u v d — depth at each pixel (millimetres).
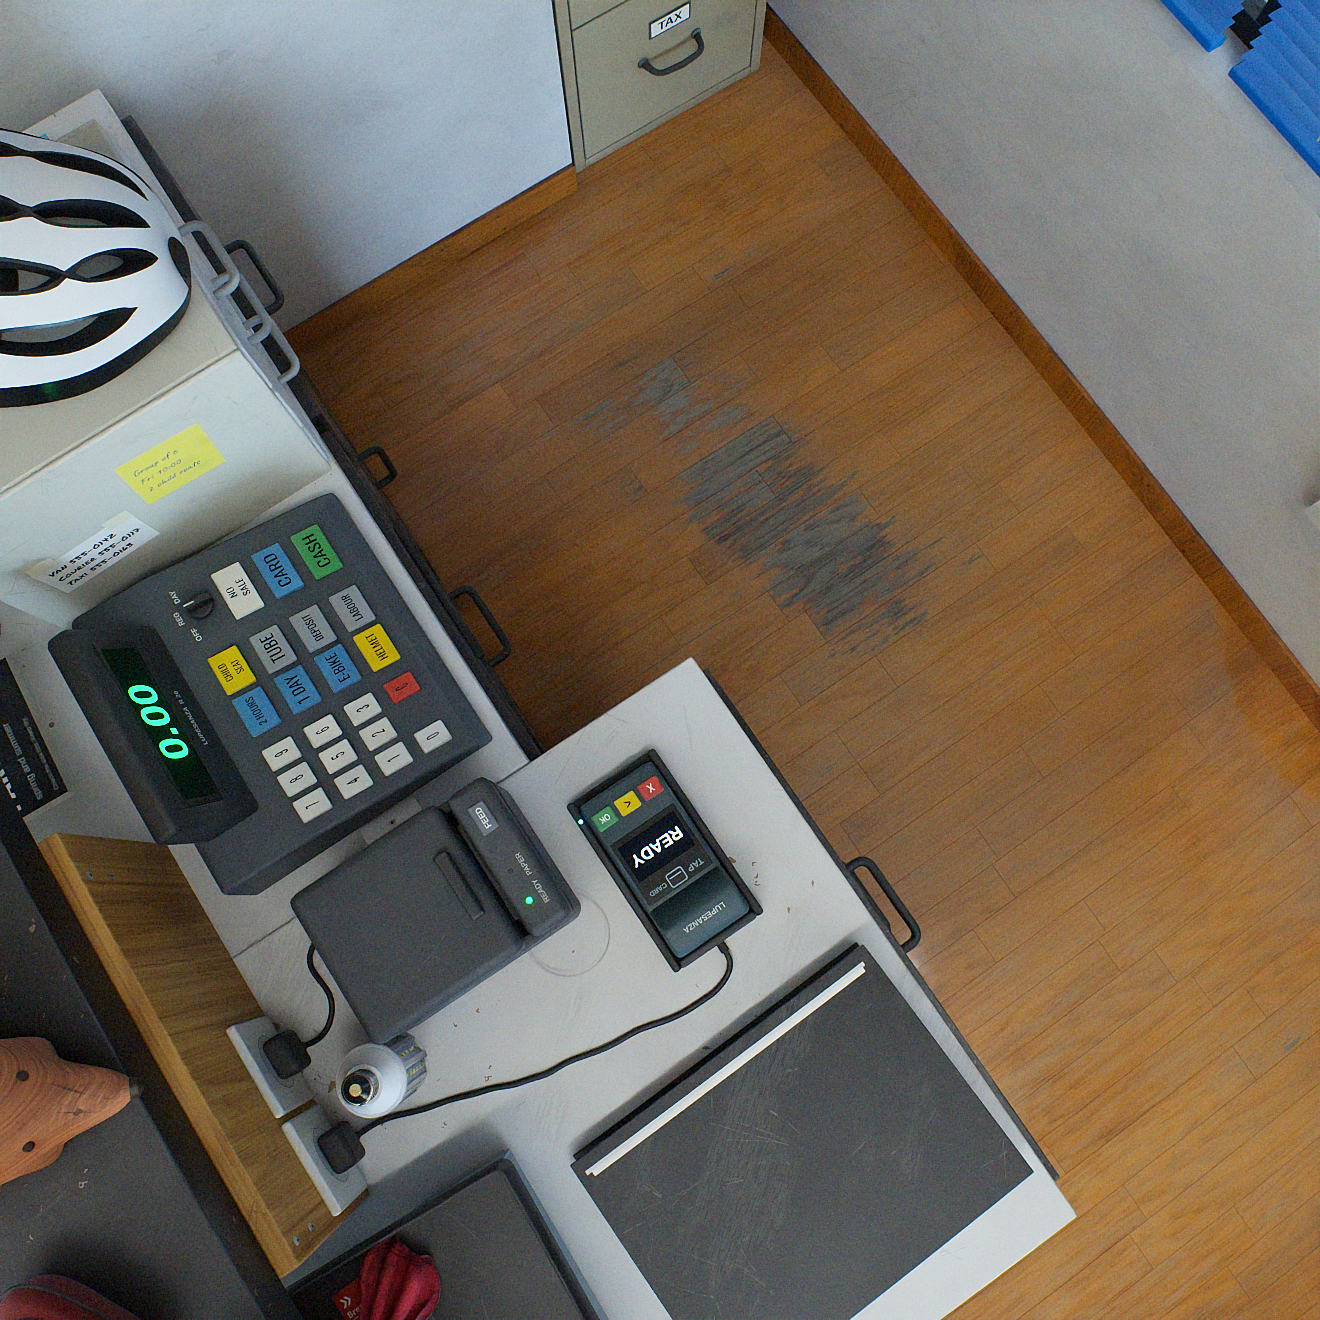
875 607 1889
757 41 2025
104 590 1047
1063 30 1454
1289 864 1802
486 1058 1000
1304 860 1803
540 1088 995
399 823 1041
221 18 1316
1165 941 1778
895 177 2011
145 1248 736
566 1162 982
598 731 1060
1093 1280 1675
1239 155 1323
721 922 969
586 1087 995
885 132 1972
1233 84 1310
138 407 859
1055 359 1907
